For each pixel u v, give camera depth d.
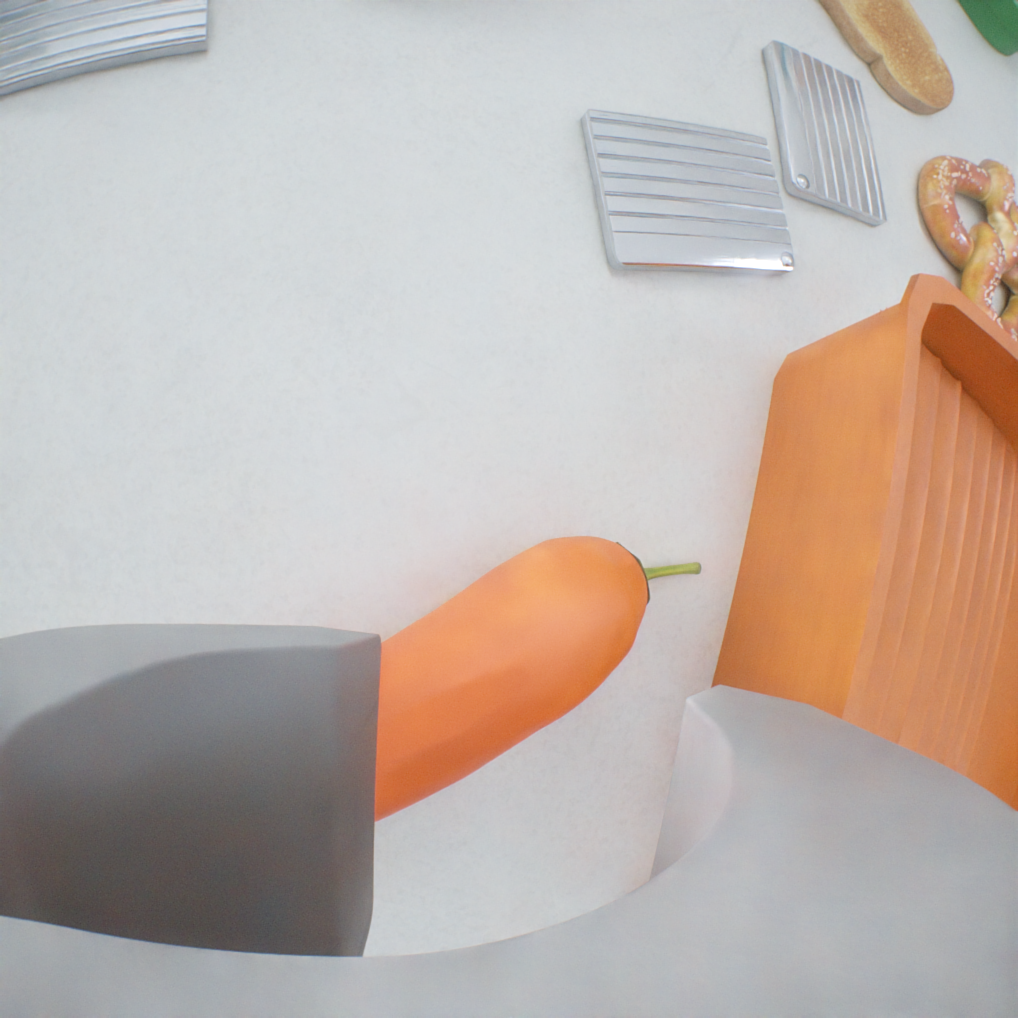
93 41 0.142
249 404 0.179
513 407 0.208
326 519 0.188
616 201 0.209
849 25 0.258
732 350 0.238
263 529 0.182
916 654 0.219
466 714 0.153
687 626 0.234
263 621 0.182
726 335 0.237
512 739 0.163
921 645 0.219
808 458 0.213
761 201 0.232
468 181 0.199
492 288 0.204
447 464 0.201
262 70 0.172
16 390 0.152
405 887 0.199
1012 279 0.303
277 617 0.184
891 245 0.274
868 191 0.256
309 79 0.178
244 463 0.179
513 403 0.207
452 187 0.197
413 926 0.200
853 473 0.188
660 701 0.231
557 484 0.214
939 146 0.296
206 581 0.176
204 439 0.174
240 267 0.175
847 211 0.256
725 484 0.238
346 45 0.181
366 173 0.187
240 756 0.054
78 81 0.149
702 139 0.222
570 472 0.215
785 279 0.248
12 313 0.150
